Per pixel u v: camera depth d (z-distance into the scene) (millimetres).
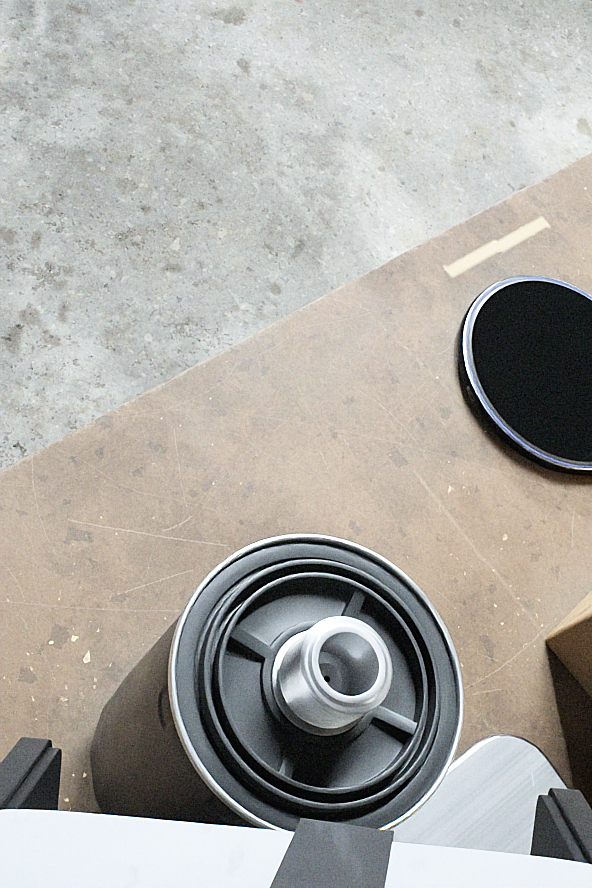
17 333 1410
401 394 493
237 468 450
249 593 299
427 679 306
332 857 134
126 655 403
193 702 280
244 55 1744
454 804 392
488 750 405
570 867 142
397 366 499
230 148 1655
